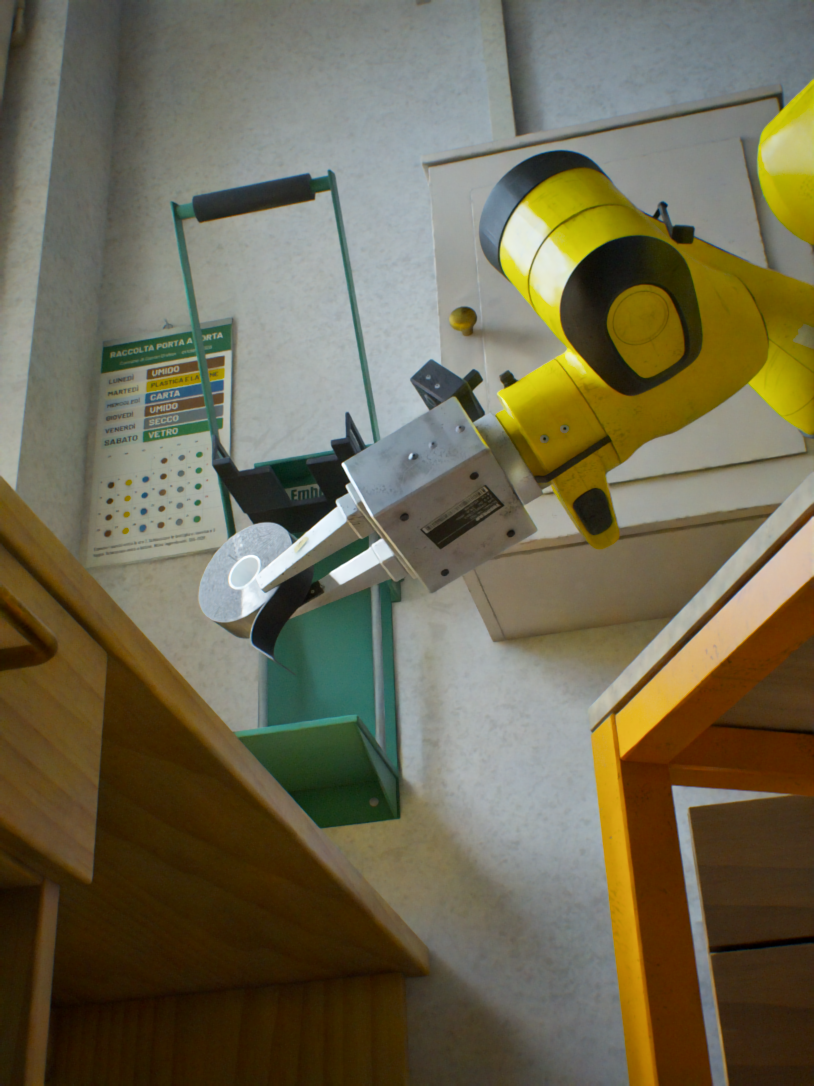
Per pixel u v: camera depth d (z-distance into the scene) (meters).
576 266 0.961
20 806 0.680
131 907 1.198
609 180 1.068
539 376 1.049
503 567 1.437
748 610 0.689
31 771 0.696
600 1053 1.346
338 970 1.382
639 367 0.993
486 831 1.472
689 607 0.743
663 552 1.425
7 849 0.692
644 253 0.958
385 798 1.509
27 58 1.970
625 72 1.929
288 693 1.593
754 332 1.028
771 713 0.829
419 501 1.027
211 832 1.060
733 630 0.701
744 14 1.931
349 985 1.396
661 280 0.961
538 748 1.502
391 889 1.465
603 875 1.424
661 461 1.408
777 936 1.068
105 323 1.922
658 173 1.582
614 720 0.816
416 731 1.542
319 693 1.585
